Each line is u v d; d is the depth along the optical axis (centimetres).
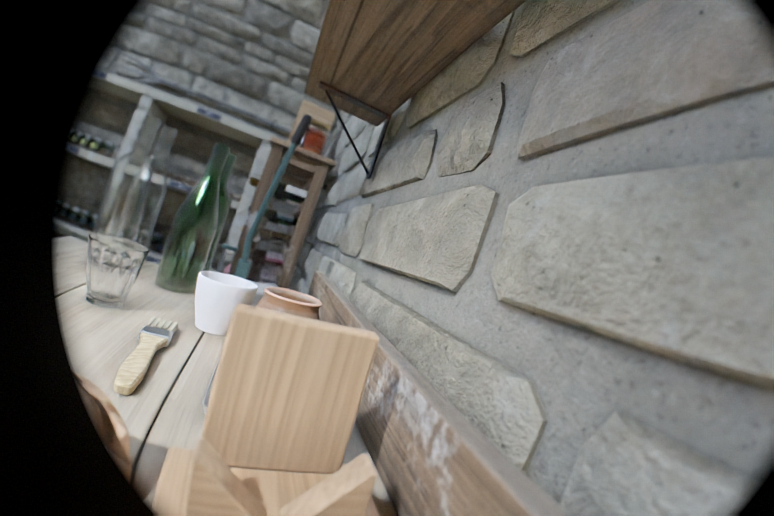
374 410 32.5
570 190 26.1
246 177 255.9
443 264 39.6
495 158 39.8
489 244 35.6
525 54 40.6
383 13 49.3
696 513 12.6
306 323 22.5
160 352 35.2
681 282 16.4
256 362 21.0
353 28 54.9
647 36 22.7
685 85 19.5
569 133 28.3
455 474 19.8
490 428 25.3
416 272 45.4
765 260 13.3
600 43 27.3
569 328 23.9
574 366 22.6
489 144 40.7
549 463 21.7
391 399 30.1
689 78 19.4
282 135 267.0
